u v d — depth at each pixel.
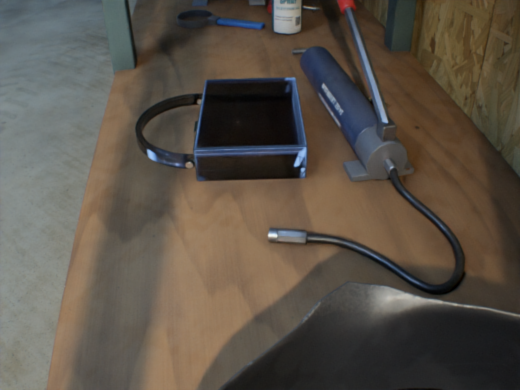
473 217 0.592
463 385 0.392
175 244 0.564
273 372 0.347
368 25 1.116
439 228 0.559
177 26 1.125
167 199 0.627
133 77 0.912
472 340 0.375
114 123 0.779
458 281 0.504
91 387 0.419
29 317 0.692
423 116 0.784
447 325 0.373
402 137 0.734
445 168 0.672
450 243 0.547
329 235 0.557
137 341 0.460
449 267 0.528
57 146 1.055
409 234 0.571
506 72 0.707
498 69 0.728
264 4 1.239
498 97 0.739
